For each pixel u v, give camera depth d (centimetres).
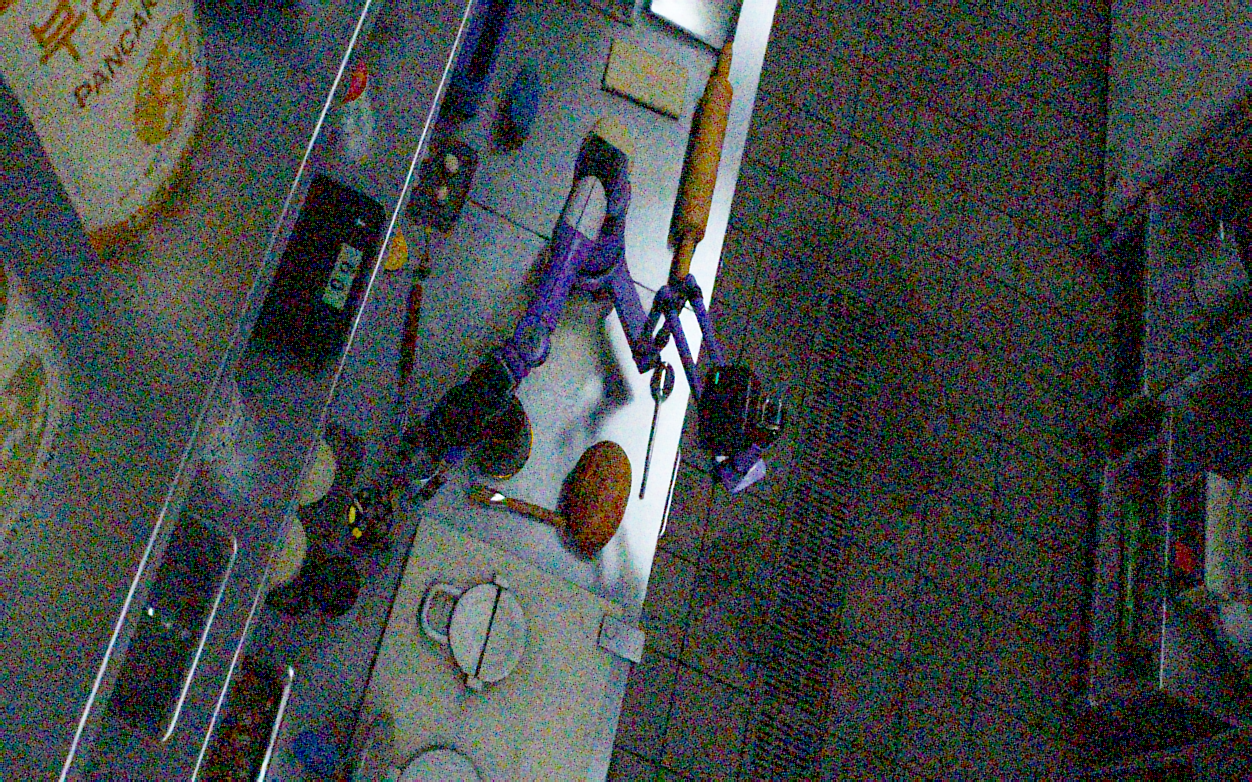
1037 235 293.4
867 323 271.6
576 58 173.4
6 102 66.1
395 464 125.4
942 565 254.4
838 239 277.8
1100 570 250.0
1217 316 255.5
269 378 98.0
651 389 157.5
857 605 246.1
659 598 235.7
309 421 97.6
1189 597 213.9
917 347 272.6
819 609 250.7
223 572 91.2
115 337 63.1
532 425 151.4
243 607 91.2
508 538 145.3
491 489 145.3
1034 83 311.7
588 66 173.5
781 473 252.5
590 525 142.2
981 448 267.3
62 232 64.3
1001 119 304.0
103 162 57.7
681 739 227.0
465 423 116.3
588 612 142.5
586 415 153.8
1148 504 259.1
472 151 161.8
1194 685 214.0
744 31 183.2
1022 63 313.0
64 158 55.8
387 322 151.4
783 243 273.6
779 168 281.0
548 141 167.2
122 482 60.5
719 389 109.4
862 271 276.3
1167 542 223.6
